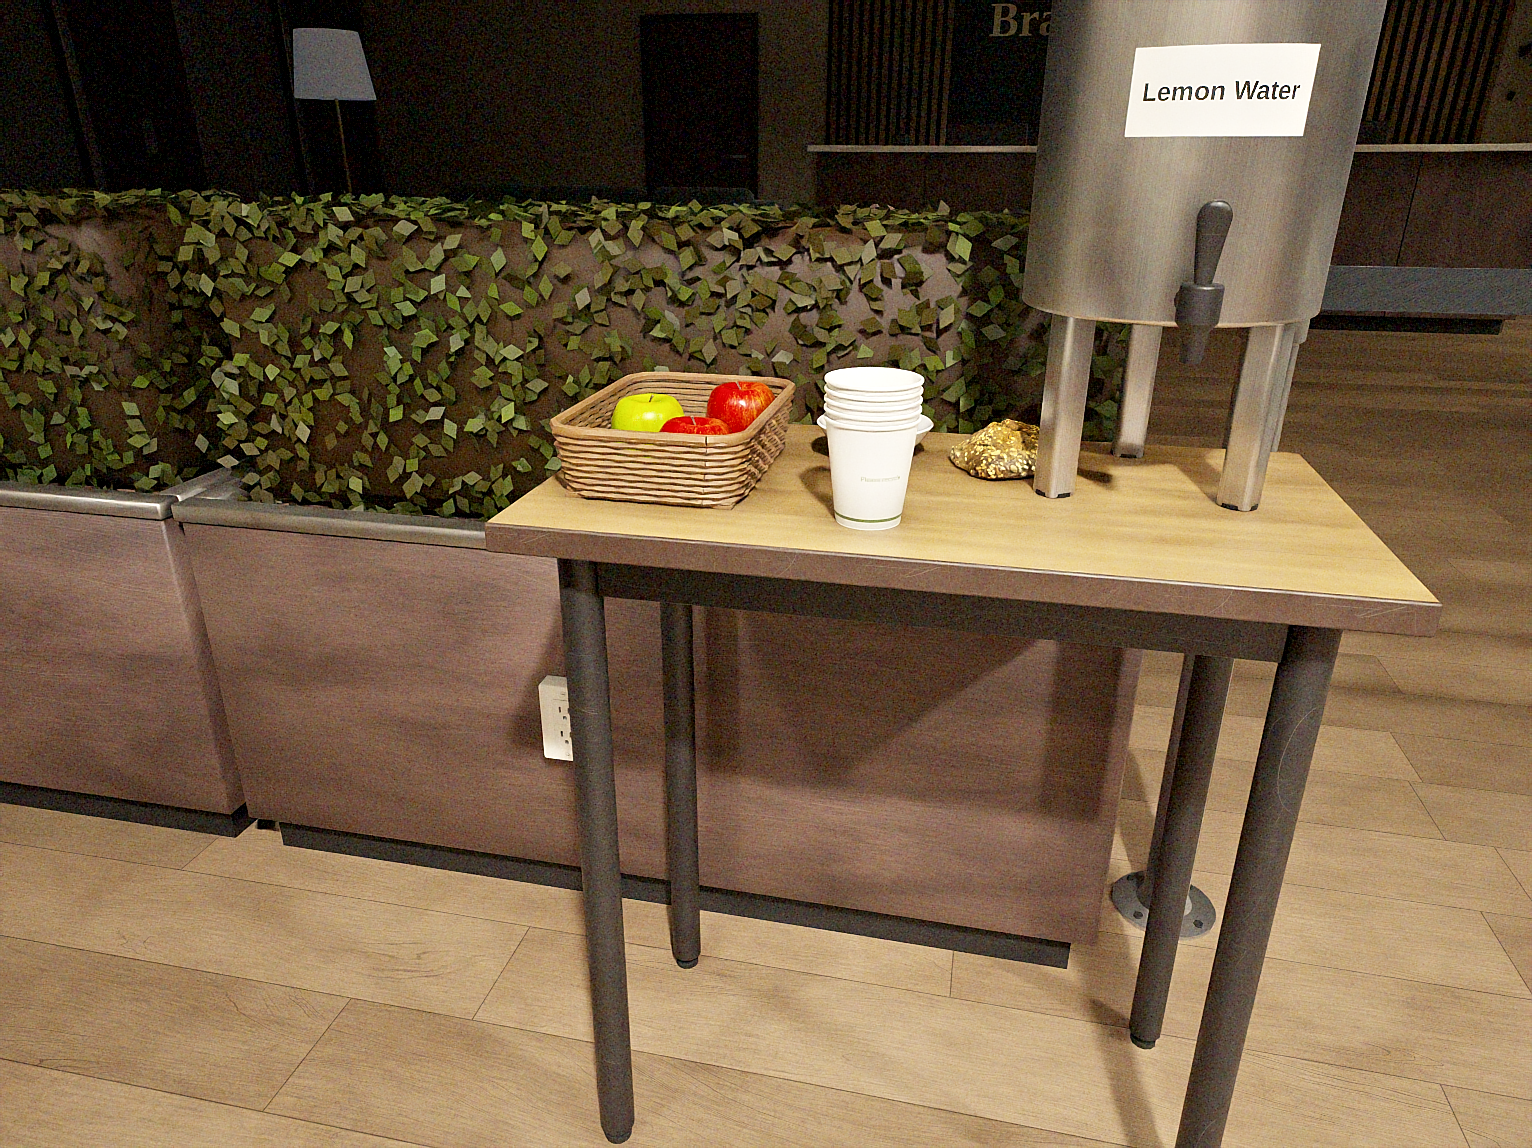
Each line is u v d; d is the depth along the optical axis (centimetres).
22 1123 122.6
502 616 140.3
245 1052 131.8
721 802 144.0
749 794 142.5
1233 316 80.9
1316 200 79.3
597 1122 122.3
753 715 137.5
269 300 137.0
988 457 98.8
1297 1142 120.7
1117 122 79.0
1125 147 79.1
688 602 91.4
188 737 161.7
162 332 152.0
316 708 153.8
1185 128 76.5
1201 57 74.6
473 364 134.0
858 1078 128.2
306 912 155.5
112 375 145.0
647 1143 119.8
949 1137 120.7
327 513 141.9
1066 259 85.4
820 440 112.5
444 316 132.4
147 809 174.2
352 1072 128.9
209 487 154.4
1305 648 80.1
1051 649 124.6
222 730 162.5
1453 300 119.2
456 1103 124.7
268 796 162.8
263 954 147.5
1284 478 100.1
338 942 149.7
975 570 79.1
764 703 136.4
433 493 142.6
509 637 141.4
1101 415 118.3
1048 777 131.3
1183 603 76.6
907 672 130.1
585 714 97.4
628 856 151.4
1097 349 116.5
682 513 89.7
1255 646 81.7
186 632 153.8
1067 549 82.0
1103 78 79.1
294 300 136.2
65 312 144.6
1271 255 79.5
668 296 123.2
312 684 152.2
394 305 133.3
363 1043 133.0
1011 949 146.2
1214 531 86.1
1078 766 129.8
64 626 158.5
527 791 151.0
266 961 146.3
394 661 147.3
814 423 126.9
